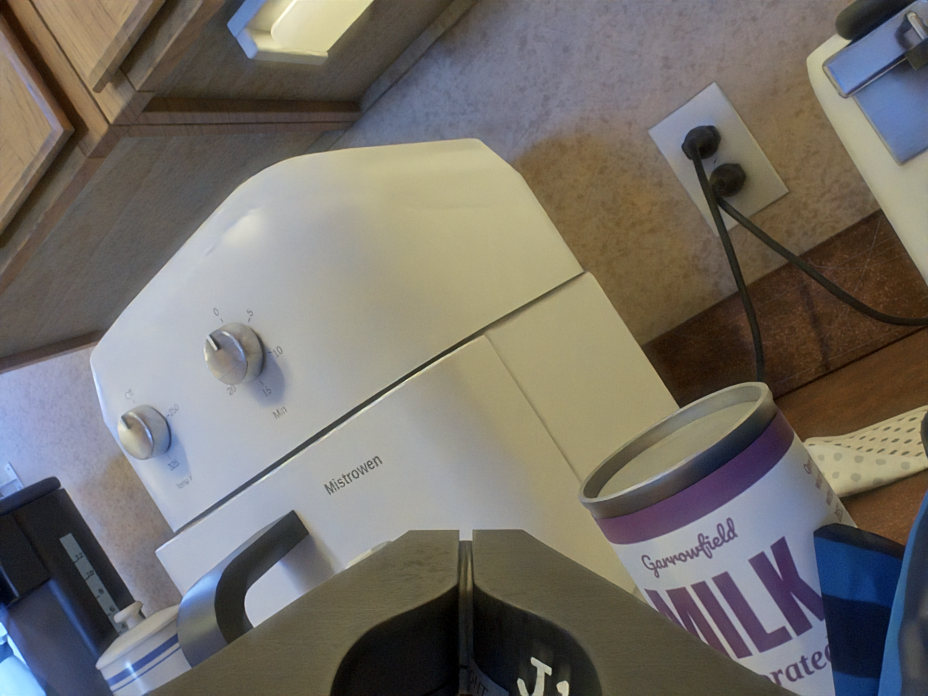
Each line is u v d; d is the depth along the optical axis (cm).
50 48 54.9
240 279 38.7
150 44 50.6
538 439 39.5
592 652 8.4
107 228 72.1
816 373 64.4
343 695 8.4
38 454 124.4
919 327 60.0
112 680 82.3
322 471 39.5
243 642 8.6
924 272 42.7
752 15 61.3
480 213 47.2
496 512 36.0
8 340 82.6
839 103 41.7
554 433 41.3
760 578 22.5
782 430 23.9
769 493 22.7
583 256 73.2
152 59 50.8
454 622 10.2
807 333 63.9
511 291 45.2
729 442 22.6
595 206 71.4
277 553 39.2
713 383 68.7
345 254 38.3
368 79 76.1
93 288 83.4
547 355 45.0
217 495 44.0
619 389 49.9
